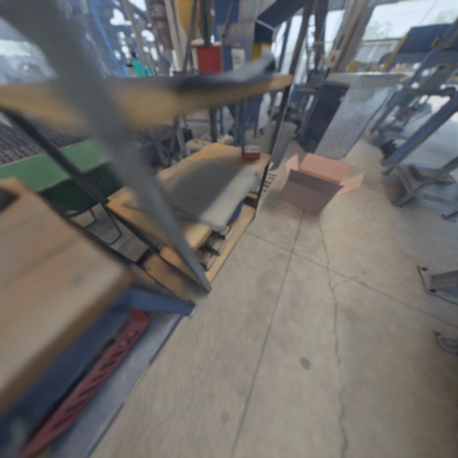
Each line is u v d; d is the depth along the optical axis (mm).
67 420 441
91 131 126
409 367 682
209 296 899
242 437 555
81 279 208
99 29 4892
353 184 1122
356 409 599
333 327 789
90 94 107
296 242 1175
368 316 823
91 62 101
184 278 978
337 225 1299
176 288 933
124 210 510
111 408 495
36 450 412
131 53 1048
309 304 866
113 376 546
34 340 162
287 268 1022
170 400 618
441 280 906
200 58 532
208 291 881
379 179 1829
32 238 260
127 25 5510
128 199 549
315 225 1300
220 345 740
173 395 627
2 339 163
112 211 524
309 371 675
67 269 219
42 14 79
